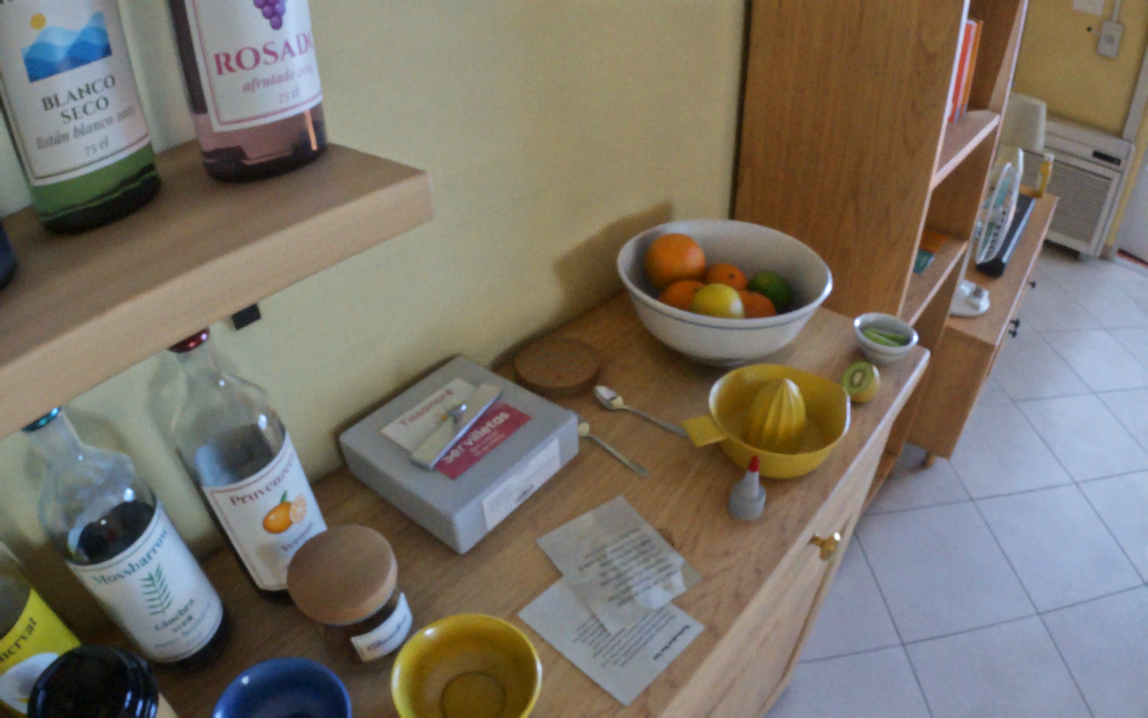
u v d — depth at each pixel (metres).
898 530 1.681
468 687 0.453
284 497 0.459
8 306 0.233
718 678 0.640
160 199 0.320
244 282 0.271
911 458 1.898
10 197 0.327
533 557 0.561
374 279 0.596
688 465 0.649
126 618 0.393
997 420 2.023
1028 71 2.856
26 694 0.325
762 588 0.533
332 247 0.301
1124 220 2.858
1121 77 2.550
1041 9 2.657
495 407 0.640
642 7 0.723
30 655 0.324
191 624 0.431
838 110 0.870
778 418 0.629
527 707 0.405
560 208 0.760
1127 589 1.454
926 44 0.744
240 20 0.278
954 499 1.758
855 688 1.327
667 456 0.659
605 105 0.746
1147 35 2.368
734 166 1.041
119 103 0.277
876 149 0.862
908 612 1.475
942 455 1.762
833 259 0.992
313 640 0.488
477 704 0.442
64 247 0.279
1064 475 1.807
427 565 0.553
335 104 0.493
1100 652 1.319
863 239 0.942
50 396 0.216
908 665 1.360
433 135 0.582
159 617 0.406
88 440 0.428
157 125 0.389
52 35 0.233
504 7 0.578
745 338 0.683
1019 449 1.909
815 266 0.770
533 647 0.442
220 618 0.466
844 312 1.023
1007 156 2.271
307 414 0.593
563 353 0.772
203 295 0.257
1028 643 1.369
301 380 0.574
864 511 1.741
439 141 0.590
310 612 0.415
